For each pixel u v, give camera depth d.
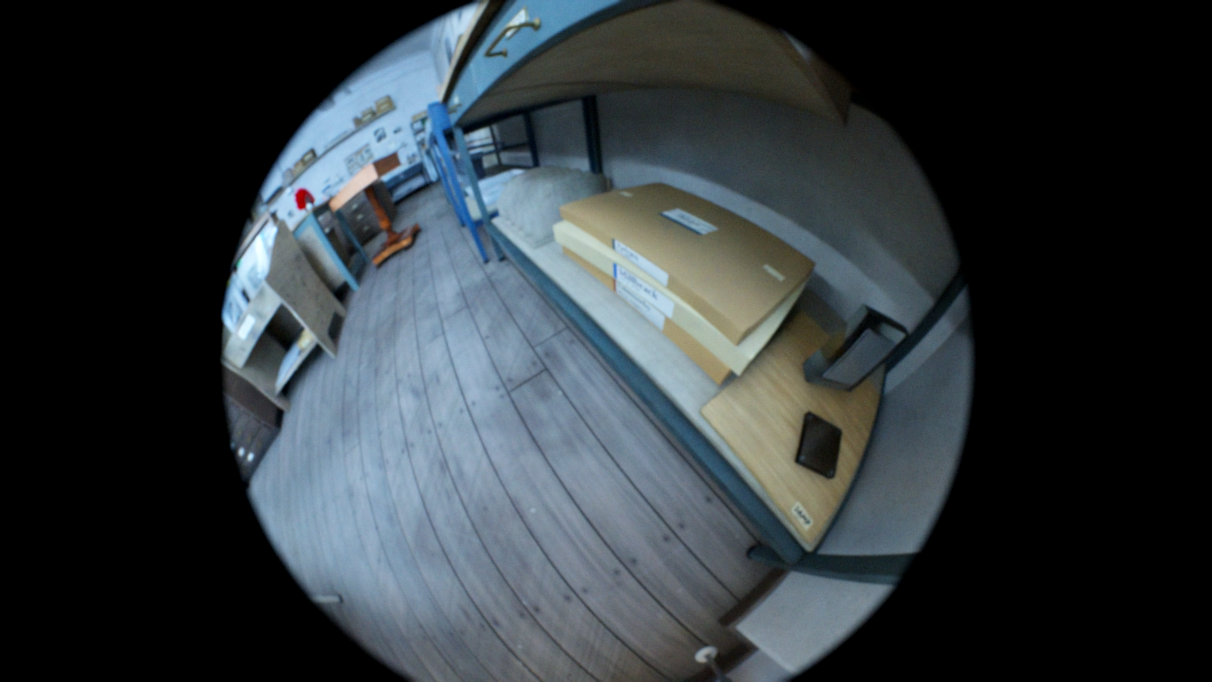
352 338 0.985
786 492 0.279
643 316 0.520
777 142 0.390
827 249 0.476
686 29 0.054
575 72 0.223
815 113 0.161
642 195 0.599
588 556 0.448
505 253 1.181
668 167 0.806
